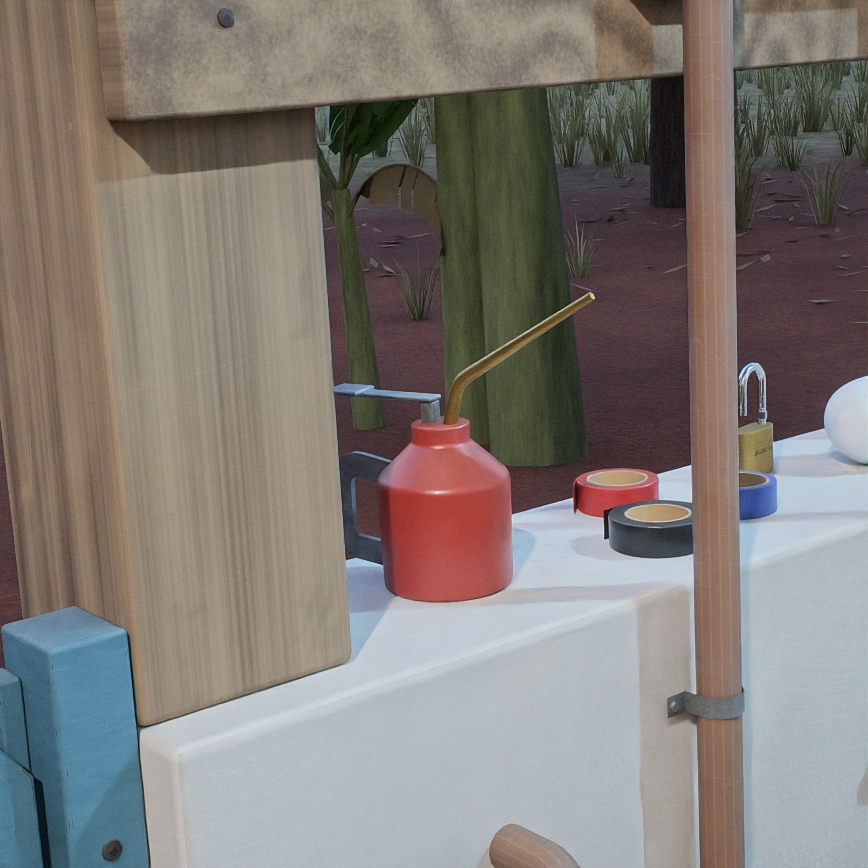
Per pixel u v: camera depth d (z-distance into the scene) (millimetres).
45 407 798
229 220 770
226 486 790
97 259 735
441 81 804
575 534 1046
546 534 1049
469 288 4988
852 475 1144
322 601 833
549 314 4723
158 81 714
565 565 987
